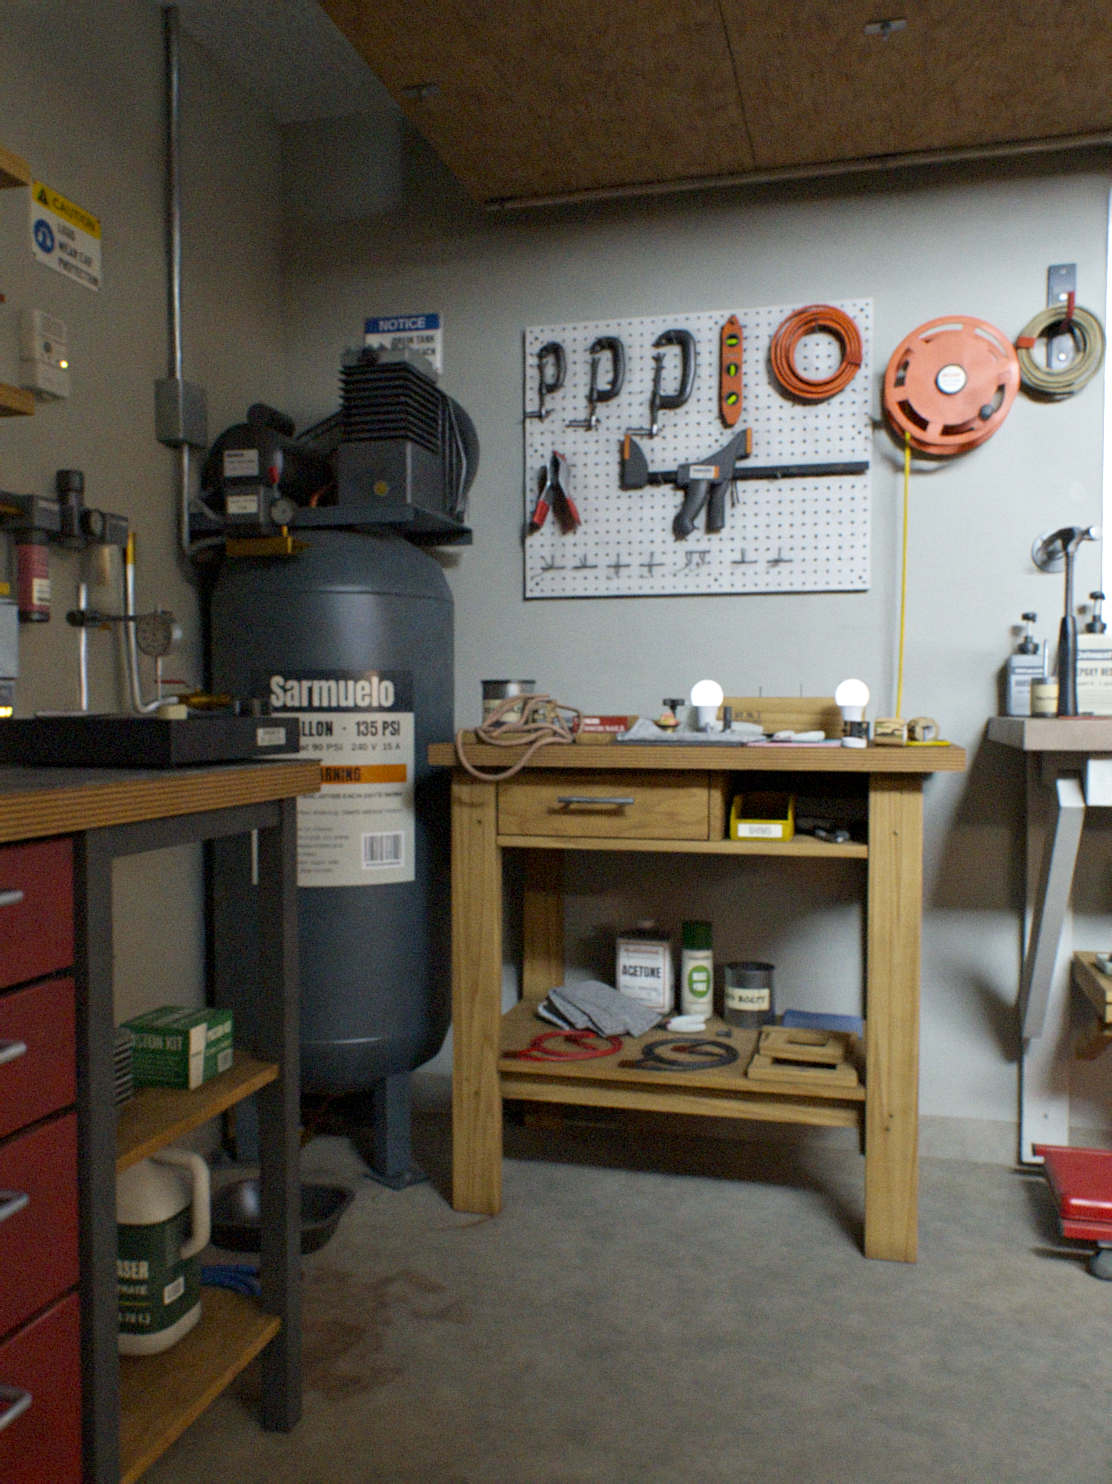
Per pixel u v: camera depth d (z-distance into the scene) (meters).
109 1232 1.221
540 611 2.775
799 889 2.647
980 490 2.520
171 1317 1.515
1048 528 2.489
